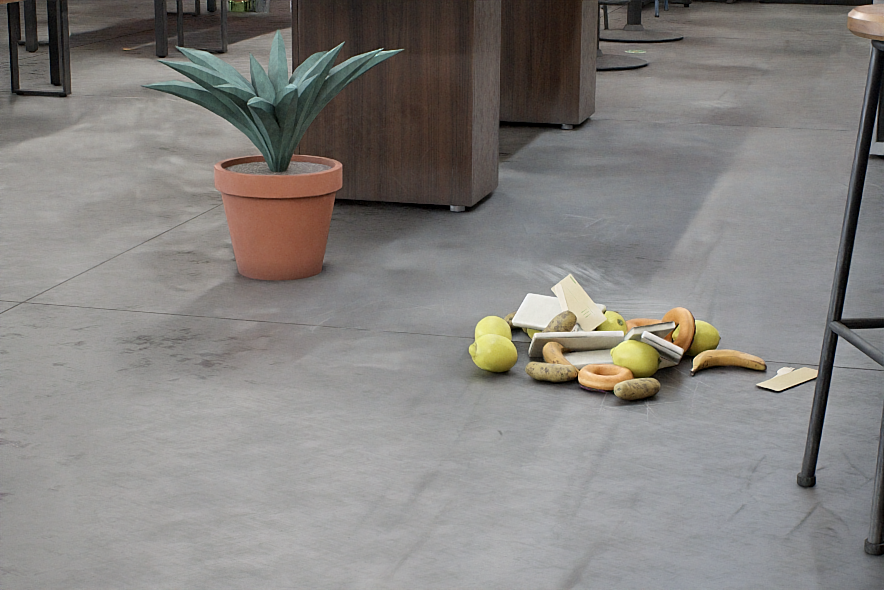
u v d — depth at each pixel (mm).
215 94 4052
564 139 6193
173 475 2871
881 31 2471
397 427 3116
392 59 4882
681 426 3133
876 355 2583
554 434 3085
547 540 2614
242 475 2874
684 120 6644
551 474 2889
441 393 3312
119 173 5492
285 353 3564
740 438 3072
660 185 5364
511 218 4872
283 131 4085
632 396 3253
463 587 2446
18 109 6792
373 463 2934
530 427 3122
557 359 3409
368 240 4588
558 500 2774
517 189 5284
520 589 2441
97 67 8080
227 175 4096
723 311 3912
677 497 2791
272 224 4102
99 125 6422
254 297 4002
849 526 2677
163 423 3128
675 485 2843
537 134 6296
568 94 6366
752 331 3752
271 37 9390
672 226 4785
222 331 3721
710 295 4051
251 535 2624
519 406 3238
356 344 3632
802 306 3960
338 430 3098
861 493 2814
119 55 8543
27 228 4700
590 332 3499
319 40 4924
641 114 6785
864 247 4551
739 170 5623
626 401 3272
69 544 2586
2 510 2715
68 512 2709
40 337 3666
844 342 3674
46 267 4270
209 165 5640
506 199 5134
